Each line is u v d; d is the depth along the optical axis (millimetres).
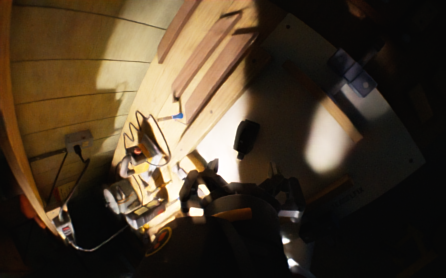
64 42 293
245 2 339
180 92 479
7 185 207
